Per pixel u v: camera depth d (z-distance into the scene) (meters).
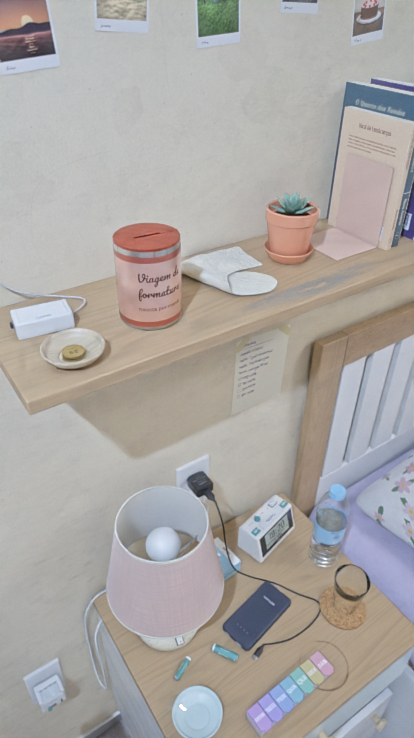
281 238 0.765
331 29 0.756
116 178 0.690
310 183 0.880
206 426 1.049
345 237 0.866
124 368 0.590
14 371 0.582
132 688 1.064
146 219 0.745
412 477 1.311
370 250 0.832
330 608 1.082
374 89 0.772
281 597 1.091
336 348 1.098
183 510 0.995
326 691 0.965
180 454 1.048
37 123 0.605
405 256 0.816
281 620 1.069
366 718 1.172
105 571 1.105
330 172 0.892
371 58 0.820
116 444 0.935
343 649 1.024
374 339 1.161
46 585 1.022
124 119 0.658
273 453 1.236
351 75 0.816
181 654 1.015
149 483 1.040
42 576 1.003
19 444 0.818
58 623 1.105
